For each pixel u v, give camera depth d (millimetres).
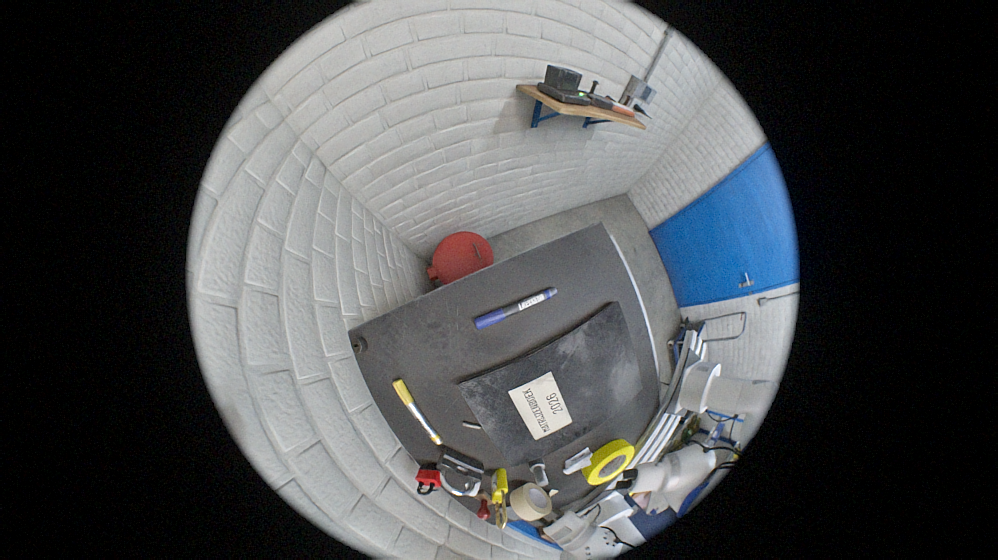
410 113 283
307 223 201
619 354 221
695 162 489
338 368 186
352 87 120
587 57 159
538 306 260
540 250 281
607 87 274
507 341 247
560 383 213
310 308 176
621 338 227
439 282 1280
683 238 962
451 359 239
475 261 870
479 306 259
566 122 478
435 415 213
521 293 264
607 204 1493
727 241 432
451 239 899
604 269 275
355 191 422
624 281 270
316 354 152
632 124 287
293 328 124
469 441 201
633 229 1434
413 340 244
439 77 209
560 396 207
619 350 222
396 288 594
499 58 189
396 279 624
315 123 133
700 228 714
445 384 229
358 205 456
